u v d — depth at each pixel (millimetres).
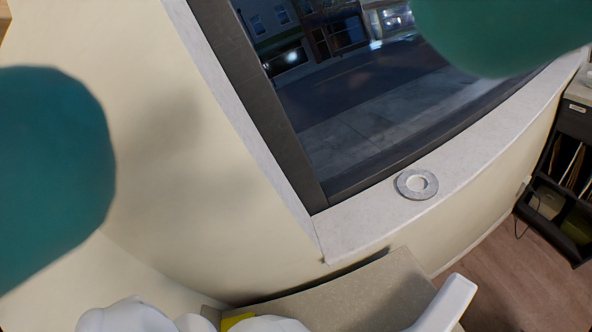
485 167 243
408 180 315
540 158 476
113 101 109
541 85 270
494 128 287
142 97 116
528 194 616
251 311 288
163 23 94
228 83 201
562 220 375
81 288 106
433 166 310
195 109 133
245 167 168
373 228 275
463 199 323
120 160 135
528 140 312
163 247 206
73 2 57
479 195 349
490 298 471
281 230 224
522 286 395
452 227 396
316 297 275
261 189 185
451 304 139
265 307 288
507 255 556
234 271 261
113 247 182
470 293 135
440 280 700
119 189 149
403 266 254
